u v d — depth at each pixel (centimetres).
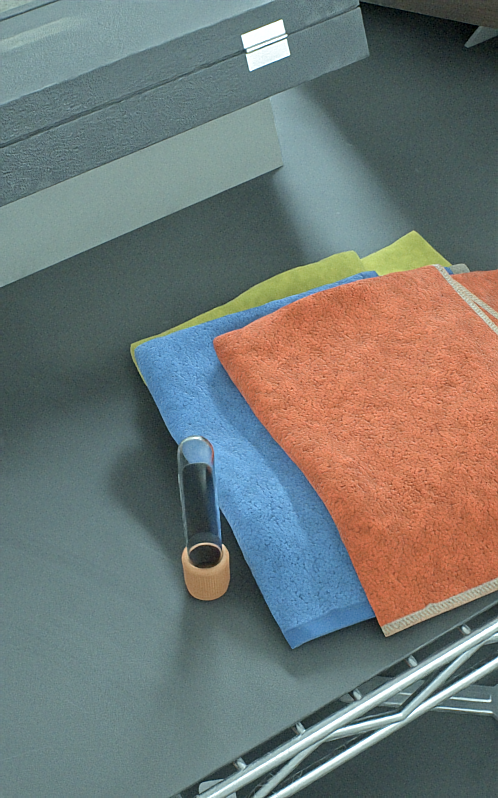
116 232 69.9
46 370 63.8
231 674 52.6
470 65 78.9
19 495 58.9
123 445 60.6
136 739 50.9
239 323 60.8
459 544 54.4
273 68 66.6
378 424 56.7
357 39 68.4
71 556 56.6
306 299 60.5
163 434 60.9
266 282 65.0
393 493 54.6
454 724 77.0
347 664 52.7
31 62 66.4
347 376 58.5
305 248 68.8
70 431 61.2
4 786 49.8
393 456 55.6
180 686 52.3
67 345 64.9
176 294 66.9
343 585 53.8
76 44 67.5
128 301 66.7
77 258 69.0
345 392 57.9
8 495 58.9
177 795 49.6
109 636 54.0
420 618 53.2
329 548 54.2
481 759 75.5
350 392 57.9
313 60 67.5
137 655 53.3
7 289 67.6
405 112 76.1
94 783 49.8
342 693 51.9
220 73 65.4
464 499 54.9
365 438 56.2
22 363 64.2
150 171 69.6
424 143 74.2
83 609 54.9
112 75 62.8
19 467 59.9
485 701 77.4
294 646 52.8
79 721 51.5
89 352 64.5
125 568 56.1
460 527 54.5
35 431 61.3
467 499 54.9
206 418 58.0
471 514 54.7
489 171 72.4
